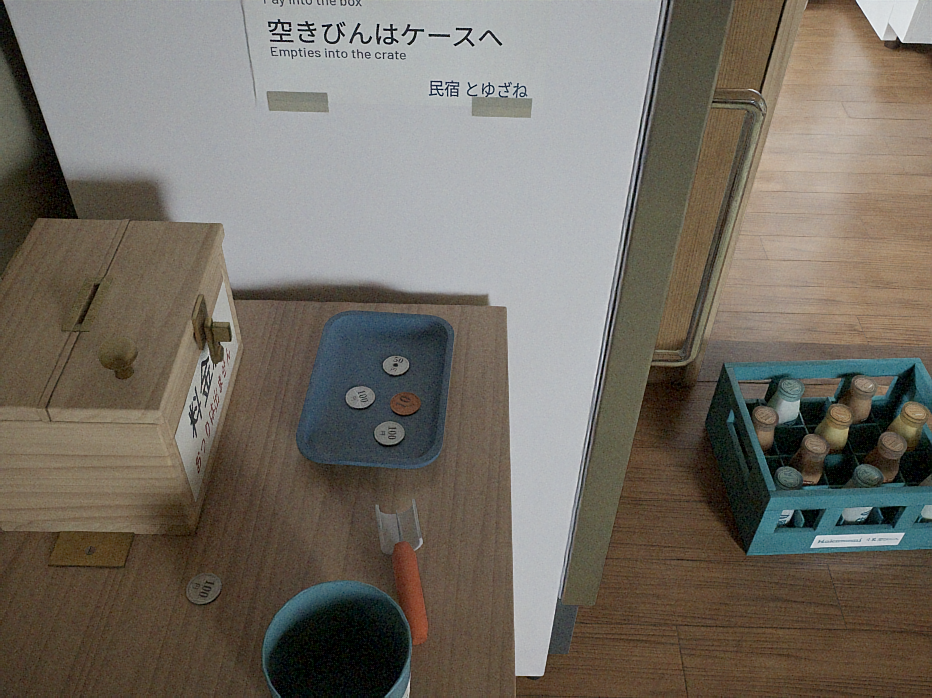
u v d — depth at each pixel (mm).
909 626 1469
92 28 644
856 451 1707
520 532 1074
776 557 1554
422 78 665
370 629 545
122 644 568
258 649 568
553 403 914
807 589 1513
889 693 1390
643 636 1447
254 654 566
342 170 724
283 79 667
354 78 666
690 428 1751
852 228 2204
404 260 787
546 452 969
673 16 632
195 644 569
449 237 769
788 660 1424
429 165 719
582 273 795
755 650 1434
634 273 794
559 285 805
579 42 646
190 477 609
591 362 872
